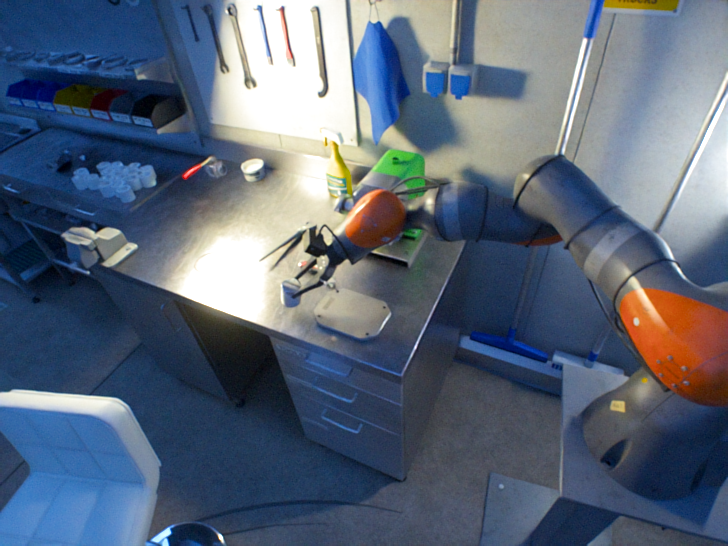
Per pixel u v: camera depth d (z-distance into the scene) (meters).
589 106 1.188
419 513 1.652
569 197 0.798
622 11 1.012
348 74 1.433
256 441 1.913
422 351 1.287
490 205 0.937
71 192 1.863
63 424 0.969
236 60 1.592
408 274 1.336
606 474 0.854
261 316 1.251
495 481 1.706
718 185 1.167
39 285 2.795
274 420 1.982
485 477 1.732
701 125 1.094
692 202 1.228
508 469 1.748
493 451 1.807
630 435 0.795
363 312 1.217
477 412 1.941
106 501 1.044
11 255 2.756
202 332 1.622
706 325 0.588
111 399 0.999
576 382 1.010
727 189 1.163
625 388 0.820
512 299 1.791
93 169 2.007
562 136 1.208
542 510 1.615
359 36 1.342
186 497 1.752
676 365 0.604
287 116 1.662
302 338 1.181
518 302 1.698
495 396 1.993
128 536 0.992
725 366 0.561
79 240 1.379
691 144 1.133
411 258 1.355
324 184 1.755
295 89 1.564
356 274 1.353
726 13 0.930
